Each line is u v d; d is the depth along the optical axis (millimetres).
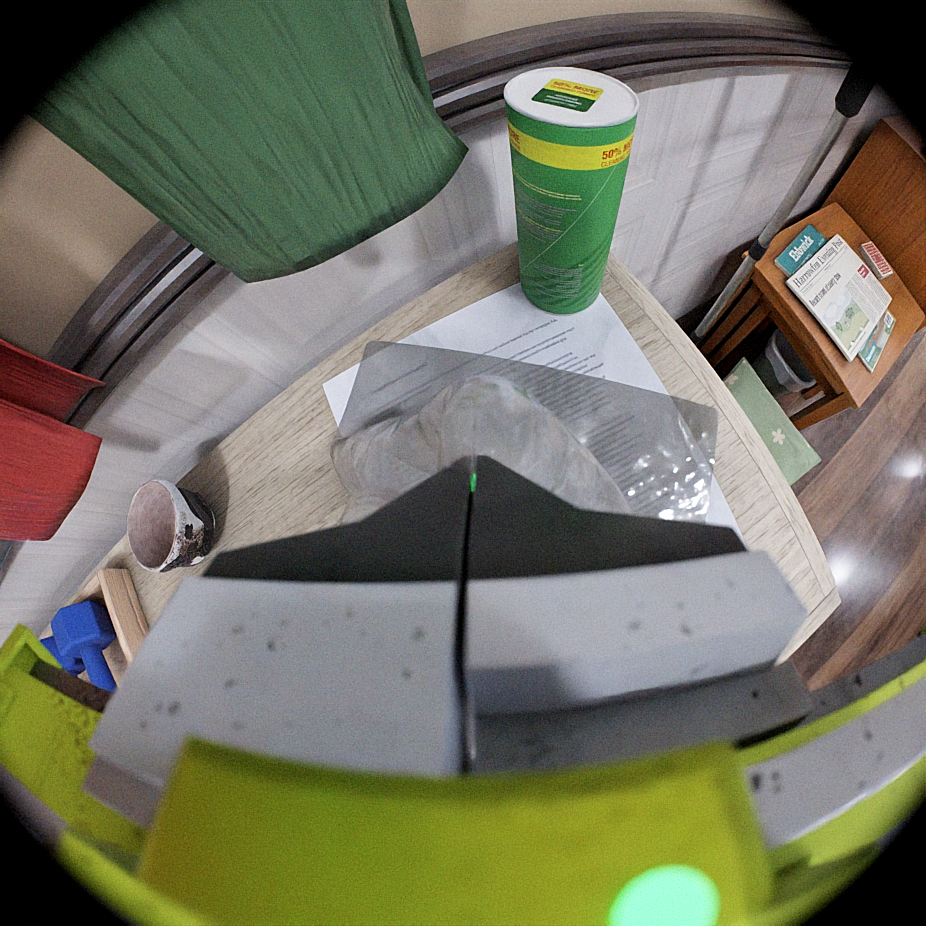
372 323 362
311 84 79
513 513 63
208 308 233
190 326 235
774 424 644
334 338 349
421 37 135
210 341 259
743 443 265
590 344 296
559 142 143
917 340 913
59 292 138
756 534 252
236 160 91
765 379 903
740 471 262
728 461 265
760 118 291
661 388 282
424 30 131
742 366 691
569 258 230
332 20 61
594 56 163
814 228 545
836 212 550
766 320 970
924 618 756
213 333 255
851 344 492
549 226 205
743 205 506
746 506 257
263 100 76
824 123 324
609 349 293
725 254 684
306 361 353
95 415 210
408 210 152
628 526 54
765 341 1037
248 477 322
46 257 115
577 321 300
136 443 287
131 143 65
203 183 94
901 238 444
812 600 234
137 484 330
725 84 228
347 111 94
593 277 256
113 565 337
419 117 117
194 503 283
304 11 55
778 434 639
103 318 160
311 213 128
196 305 205
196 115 69
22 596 298
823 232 550
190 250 171
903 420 895
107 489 301
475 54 145
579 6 134
